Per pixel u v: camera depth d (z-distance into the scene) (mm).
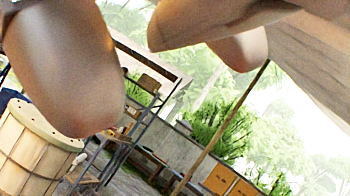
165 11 69
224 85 18647
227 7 53
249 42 96
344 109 1924
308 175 33503
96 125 74
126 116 6759
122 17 21465
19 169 997
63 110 69
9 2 64
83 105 70
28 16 65
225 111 8408
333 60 1426
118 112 77
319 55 1513
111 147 6531
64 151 1044
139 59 4142
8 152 986
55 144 999
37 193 1066
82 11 70
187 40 67
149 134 6625
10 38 69
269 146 22150
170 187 6086
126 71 4159
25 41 66
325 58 1488
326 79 1708
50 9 66
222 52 99
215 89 17954
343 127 2654
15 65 73
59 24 67
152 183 6315
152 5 23319
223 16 54
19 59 70
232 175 3581
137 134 6687
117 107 75
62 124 72
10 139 986
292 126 36131
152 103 3708
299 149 23714
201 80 19067
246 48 96
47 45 66
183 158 6437
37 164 1003
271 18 56
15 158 999
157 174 6279
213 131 8224
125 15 22181
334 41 1273
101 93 72
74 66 68
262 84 22539
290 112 34276
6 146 990
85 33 69
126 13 22043
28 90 73
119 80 75
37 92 70
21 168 991
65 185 3379
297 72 2099
